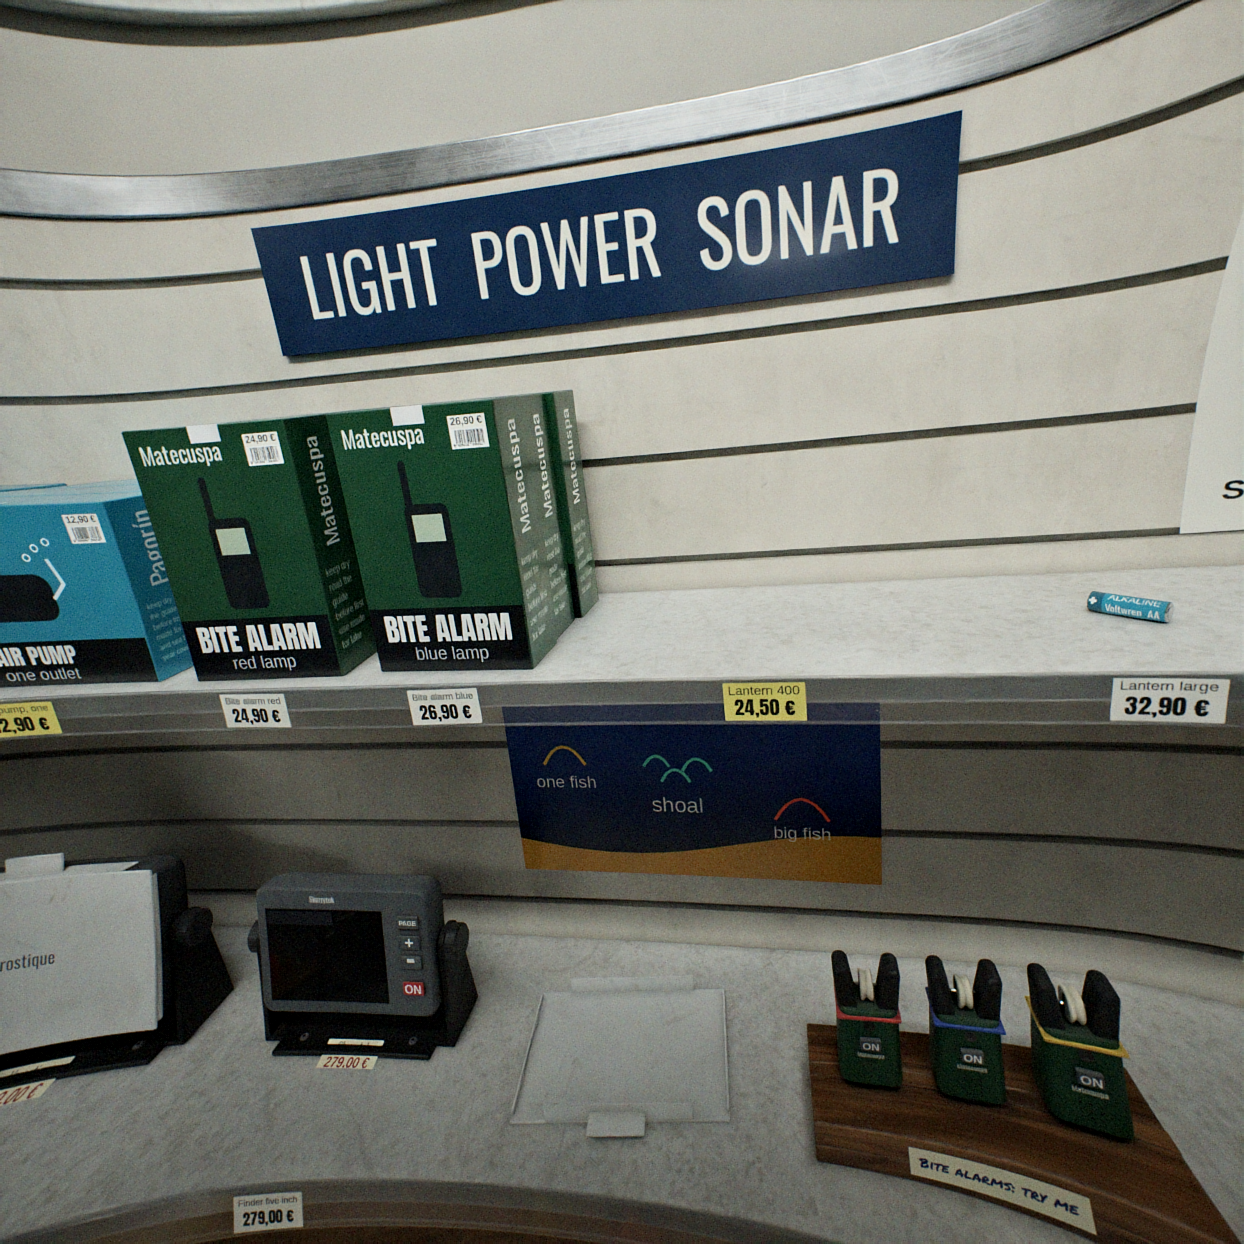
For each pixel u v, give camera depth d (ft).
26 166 2.483
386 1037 2.509
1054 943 2.505
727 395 2.185
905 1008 2.428
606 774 2.635
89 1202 2.310
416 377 2.343
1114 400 2.011
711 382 2.182
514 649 1.824
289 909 2.468
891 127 1.902
